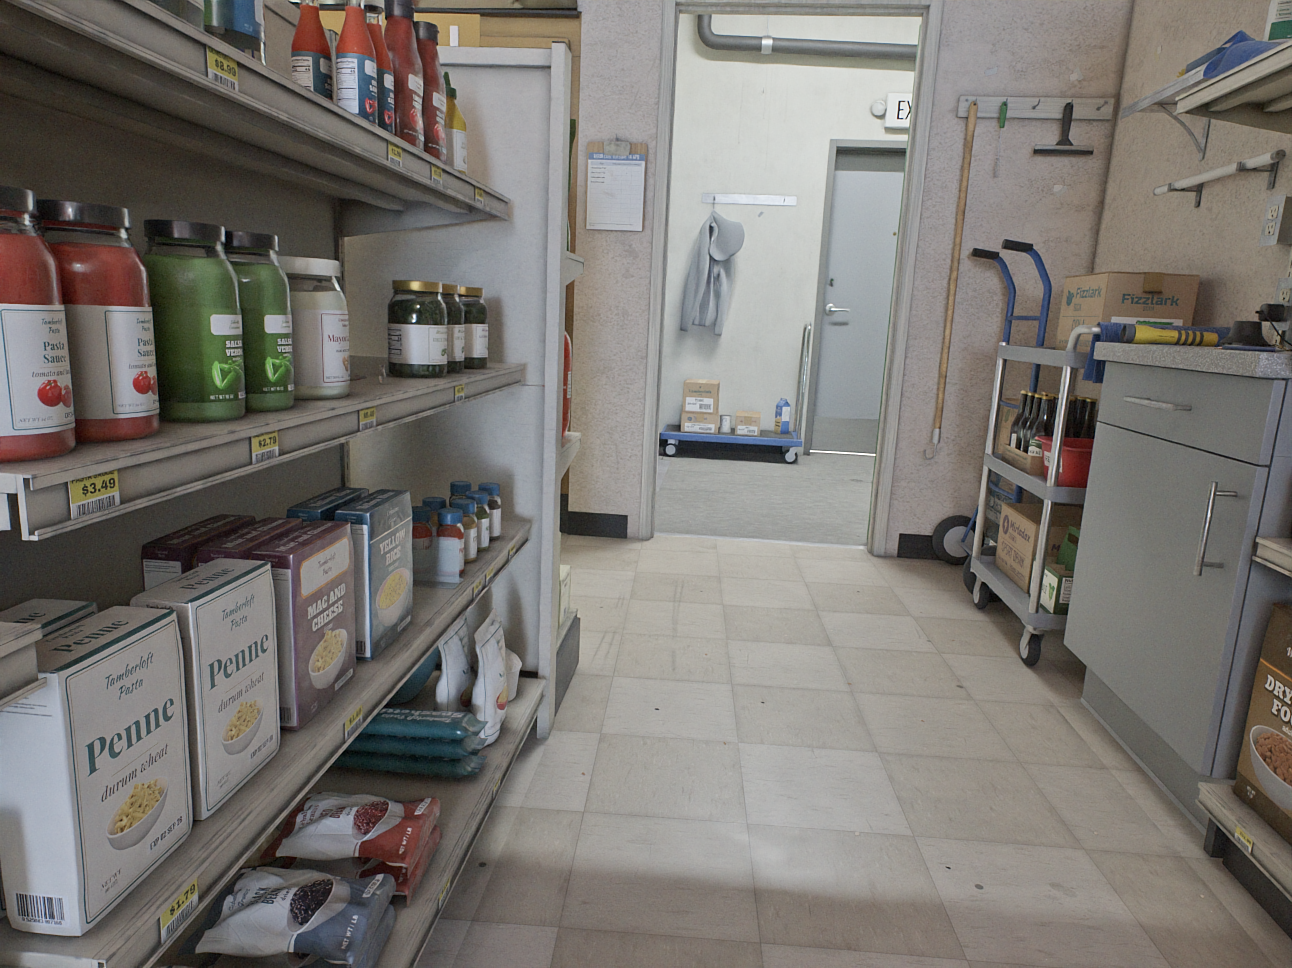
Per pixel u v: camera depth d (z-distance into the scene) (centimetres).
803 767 179.0
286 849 111.5
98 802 58.2
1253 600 146.7
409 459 181.8
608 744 184.7
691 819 158.7
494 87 165.6
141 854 63.0
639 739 187.4
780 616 269.2
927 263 321.8
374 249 173.8
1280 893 137.6
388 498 107.7
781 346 582.0
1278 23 196.9
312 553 86.3
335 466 171.8
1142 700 174.8
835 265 583.2
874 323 588.1
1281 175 211.5
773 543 356.5
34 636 50.8
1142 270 278.5
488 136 167.4
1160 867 151.6
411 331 124.1
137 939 59.0
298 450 80.7
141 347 62.4
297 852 111.0
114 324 60.3
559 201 163.7
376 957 100.7
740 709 204.0
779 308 577.3
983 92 308.8
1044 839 158.0
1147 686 173.2
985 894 141.9
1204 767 153.2
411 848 112.1
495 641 152.3
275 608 83.5
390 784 138.7
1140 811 169.0
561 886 138.8
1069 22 302.0
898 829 158.8
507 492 181.1
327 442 86.4
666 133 321.2
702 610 271.3
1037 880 146.2
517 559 183.8
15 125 91.8
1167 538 169.1
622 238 330.7
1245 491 145.4
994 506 318.4
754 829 156.5
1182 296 234.5
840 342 592.7
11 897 57.6
